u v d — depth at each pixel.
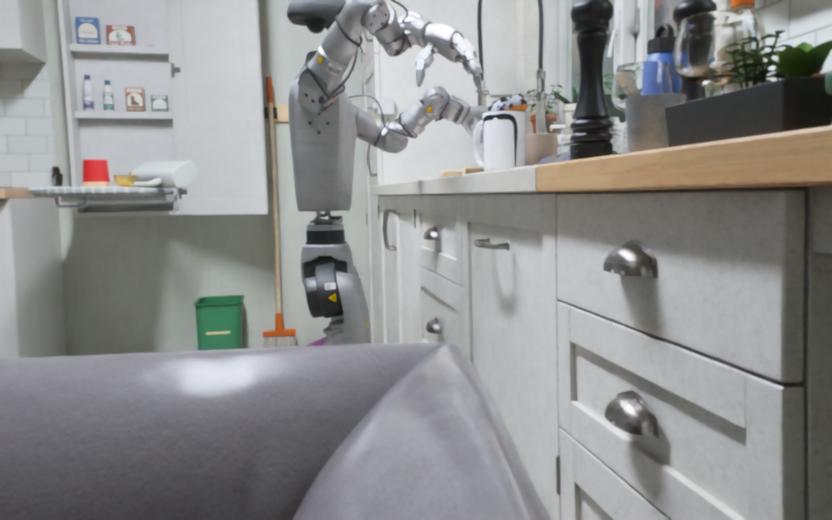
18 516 0.624
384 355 0.755
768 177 0.568
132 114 3.470
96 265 3.557
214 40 3.315
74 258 3.538
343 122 1.673
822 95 0.619
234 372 0.724
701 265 0.716
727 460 0.704
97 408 0.683
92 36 3.435
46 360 0.747
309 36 3.653
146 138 3.544
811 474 0.618
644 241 0.825
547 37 3.110
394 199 2.691
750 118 0.663
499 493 0.386
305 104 1.637
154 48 3.467
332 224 1.765
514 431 1.361
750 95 0.659
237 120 3.311
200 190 3.402
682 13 1.159
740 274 0.657
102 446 0.657
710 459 0.731
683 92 1.178
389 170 3.146
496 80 3.200
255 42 3.248
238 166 3.329
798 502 0.619
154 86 3.534
